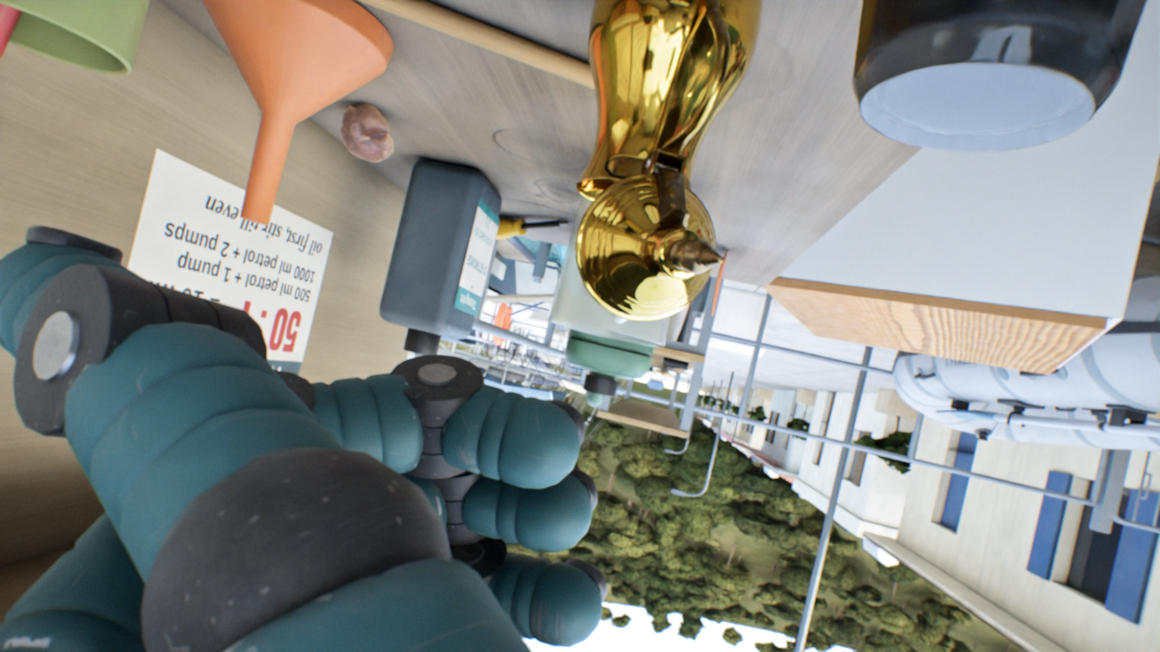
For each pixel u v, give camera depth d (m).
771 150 0.517
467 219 0.763
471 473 0.108
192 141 0.576
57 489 0.522
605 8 0.300
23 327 0.069
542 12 0.392
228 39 0.443
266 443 0.053
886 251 1.341
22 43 0.337
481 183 0.768
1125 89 1.178
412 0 0.402
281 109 0.458
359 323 0.966
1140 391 1.864
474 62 0.484
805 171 0.544
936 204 1.306
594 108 0.516
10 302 0.071
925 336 1.643
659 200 0.264
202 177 0.596
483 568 0.113
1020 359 1.655
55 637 0.055
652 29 0.286
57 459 0.516
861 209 1.375
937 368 2.970
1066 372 2.061
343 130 0.647
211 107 0.588
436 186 0.766
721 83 0.246
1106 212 1.169
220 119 0.602
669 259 0.240
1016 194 1.241
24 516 0.499
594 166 0.305
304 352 0.836
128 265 0.539
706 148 0.544
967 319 1.329
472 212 0.765
